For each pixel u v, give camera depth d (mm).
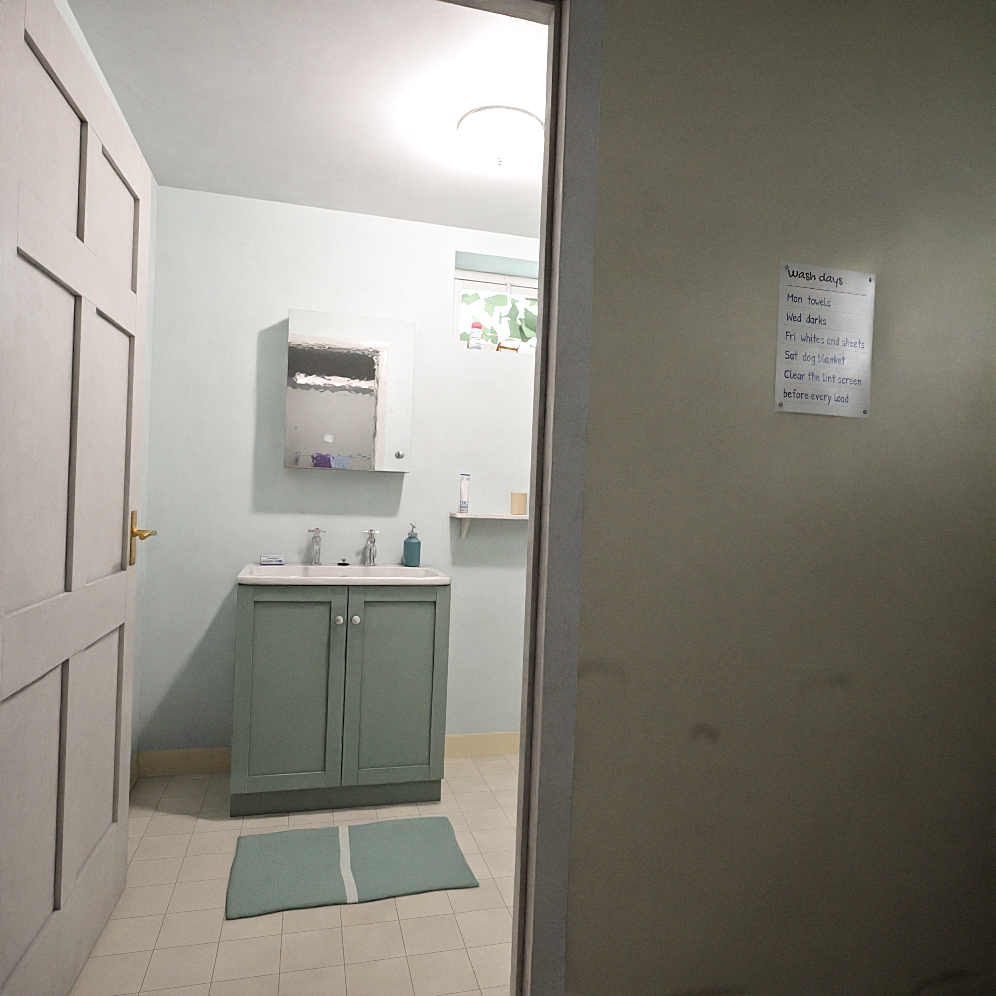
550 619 1186
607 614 1229
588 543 1217
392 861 2187
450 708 3081
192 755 2801
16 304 1217
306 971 1683
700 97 1259
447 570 3066
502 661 3139
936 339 1407
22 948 1342
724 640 1291
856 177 1350
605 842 1235
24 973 1322
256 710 2427
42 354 1331
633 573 1240
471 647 3101
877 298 1367
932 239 1400
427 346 3027
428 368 3029
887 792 1394
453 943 1810
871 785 1383
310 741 2476
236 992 1604
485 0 1229
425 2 1658
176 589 2780
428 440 3035
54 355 1388
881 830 1392
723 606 1289
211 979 1643
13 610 1250
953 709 1434
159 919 1861
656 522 1250
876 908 1392
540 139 2163
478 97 2045
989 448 1447
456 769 2951
